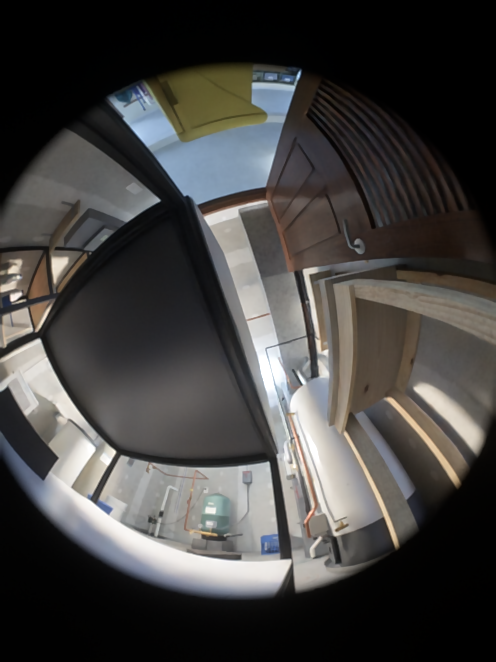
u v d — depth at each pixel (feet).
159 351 1.550
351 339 1.242
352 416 1.817
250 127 3.177
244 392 1.558
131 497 3.074
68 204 0.870
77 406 1.981
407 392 1.486
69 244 1.688
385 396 1.821
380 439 1.557
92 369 1.694
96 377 1.740
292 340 6.169
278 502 1.215
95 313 1.411
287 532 0.669
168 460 2.350
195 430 1.964
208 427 1.926
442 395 0.656
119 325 1.460
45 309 1.618
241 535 2.299
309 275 3.552
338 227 1.685
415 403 1.235
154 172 0.484
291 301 5.705
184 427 1.952
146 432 2.092
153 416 1.911
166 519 3.006
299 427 3.222
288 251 4.251
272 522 2.826
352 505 0.766
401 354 1.591
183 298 1.374
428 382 1.002
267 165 4.347
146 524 2.261
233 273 6.146
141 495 3.660
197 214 1.175
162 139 2.913
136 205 2.358
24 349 1.478
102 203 1.576
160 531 2.124
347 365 1.406
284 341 6.216
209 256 1.303
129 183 1.535
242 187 4.854
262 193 3.914
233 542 1.983
